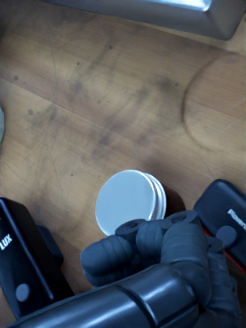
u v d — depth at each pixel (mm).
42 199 413
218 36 366
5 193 436
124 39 421
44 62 463
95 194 387
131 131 388
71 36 455
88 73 430
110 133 398
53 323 135
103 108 409
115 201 325
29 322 136
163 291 143
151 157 371
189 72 378
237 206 283
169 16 374
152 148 373
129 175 326
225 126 348
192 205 343
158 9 371
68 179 405
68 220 392
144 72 399
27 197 422
